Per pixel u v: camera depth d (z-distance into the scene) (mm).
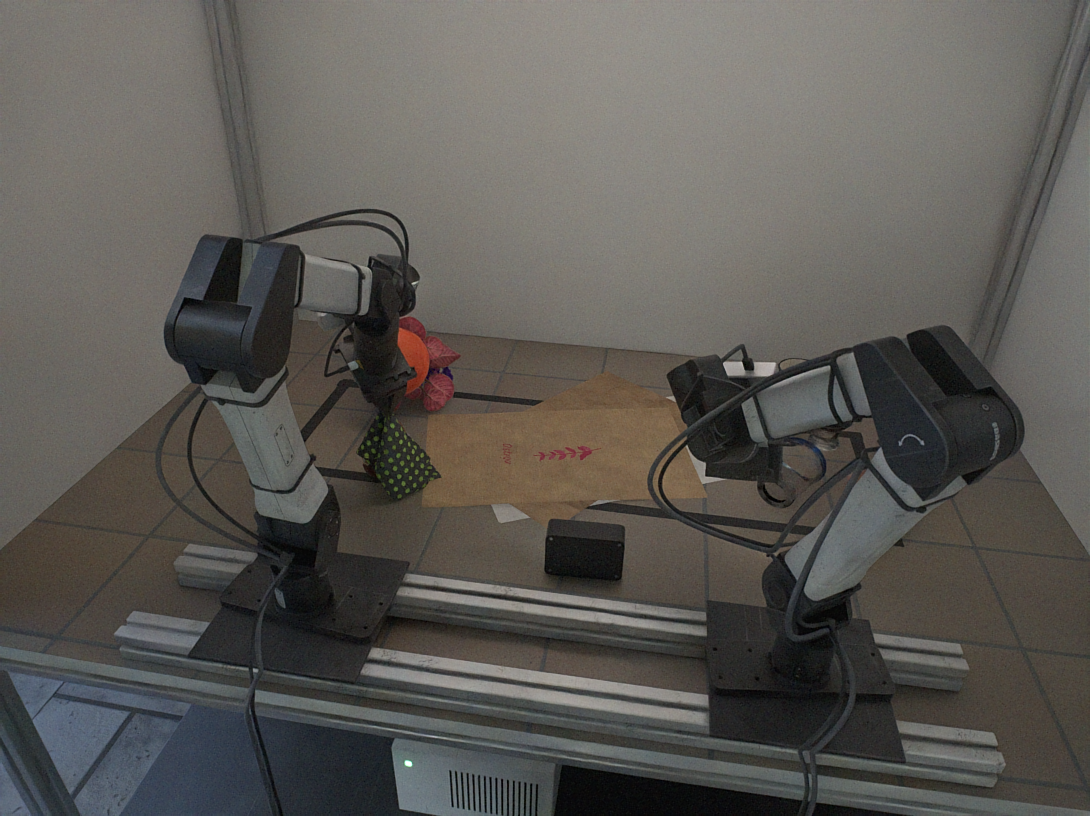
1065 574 1074
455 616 957
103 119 1165
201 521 831
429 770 1314
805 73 1328
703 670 914
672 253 1528
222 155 1497
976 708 874
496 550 1088
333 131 1507
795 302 1540
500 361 1588
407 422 1374
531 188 1505
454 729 851
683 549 1101
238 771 1444
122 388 1279
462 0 1352
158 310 1353
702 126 1399
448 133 1475
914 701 882
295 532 850
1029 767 809
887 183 1398
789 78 1336
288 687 875
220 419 1365
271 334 686
